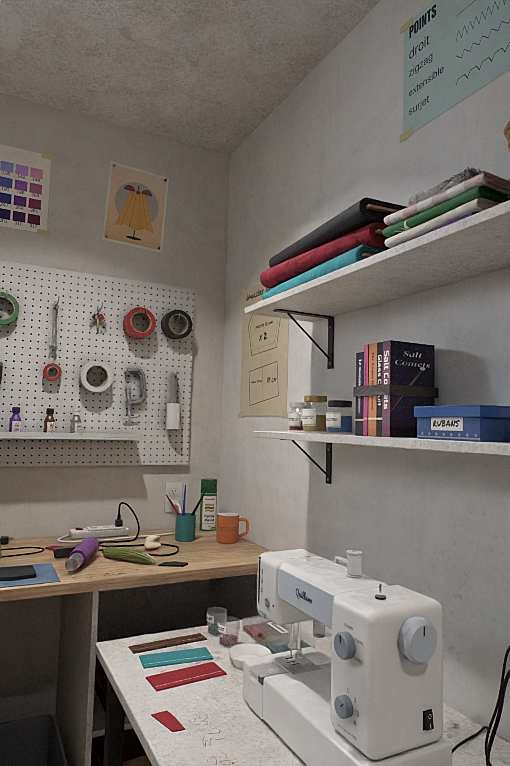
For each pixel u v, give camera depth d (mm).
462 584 1126
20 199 1969
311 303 1432
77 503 1999
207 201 2312
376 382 1179
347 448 1500
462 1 1221
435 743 837
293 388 1776
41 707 1905
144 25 1606
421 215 1000
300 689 997
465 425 947
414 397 1166
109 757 1333
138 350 2115
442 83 1260
